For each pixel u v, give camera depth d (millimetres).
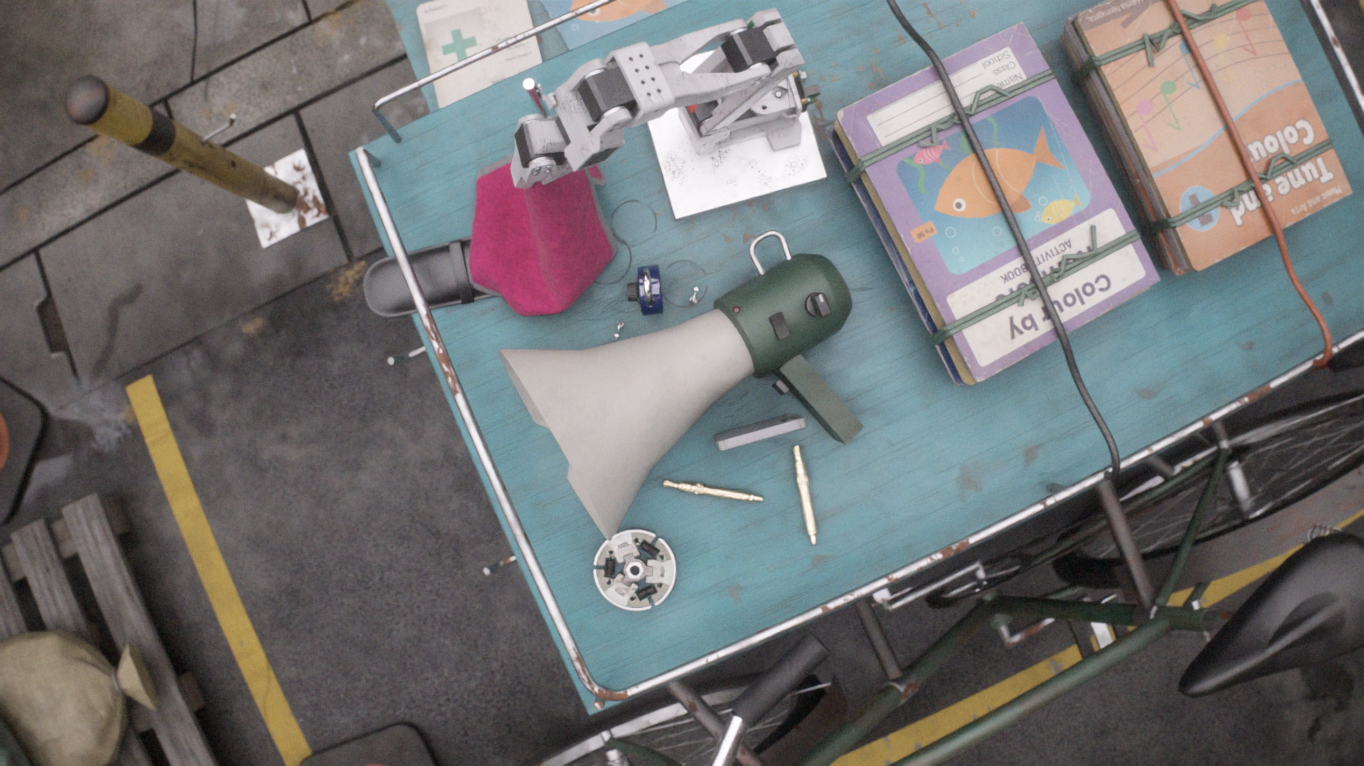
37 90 2129
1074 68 1179
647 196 1177
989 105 1078
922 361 1167
